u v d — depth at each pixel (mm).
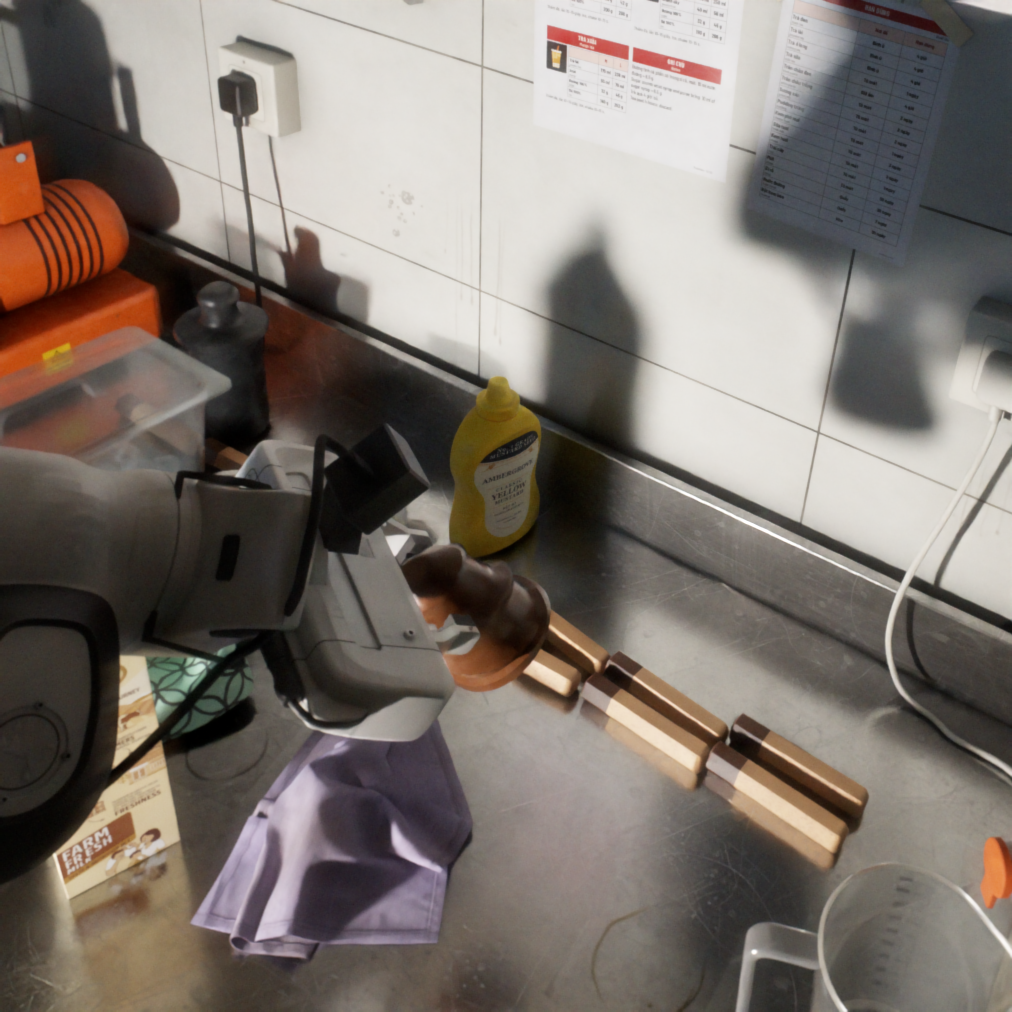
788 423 991
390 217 1154
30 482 461
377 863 763
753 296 958
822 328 934
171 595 493
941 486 934
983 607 960
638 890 784
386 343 1236
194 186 1306
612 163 980
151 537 490
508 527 1059
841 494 991
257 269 1206
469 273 1125
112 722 450
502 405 1001
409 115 1084
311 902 730
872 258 885
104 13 1267
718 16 871
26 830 411
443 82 1045
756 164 905
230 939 711
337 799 779
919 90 811
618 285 1031
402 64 1063
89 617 449
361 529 566
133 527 487
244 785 818
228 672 865
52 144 1427
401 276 1181
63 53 1338
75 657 439
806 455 995
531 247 1068
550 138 1005
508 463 1023
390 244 1170
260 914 733
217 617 490
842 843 827
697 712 900
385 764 829
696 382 1028
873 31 812
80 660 440
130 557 482
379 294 1210
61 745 426
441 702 550
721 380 1012
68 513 465
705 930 764
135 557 484
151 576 487
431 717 552
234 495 513
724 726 892
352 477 571
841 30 824
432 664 561
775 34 853
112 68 1300
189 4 1187
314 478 515
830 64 839
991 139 798
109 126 1347
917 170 836
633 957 742
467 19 1001
